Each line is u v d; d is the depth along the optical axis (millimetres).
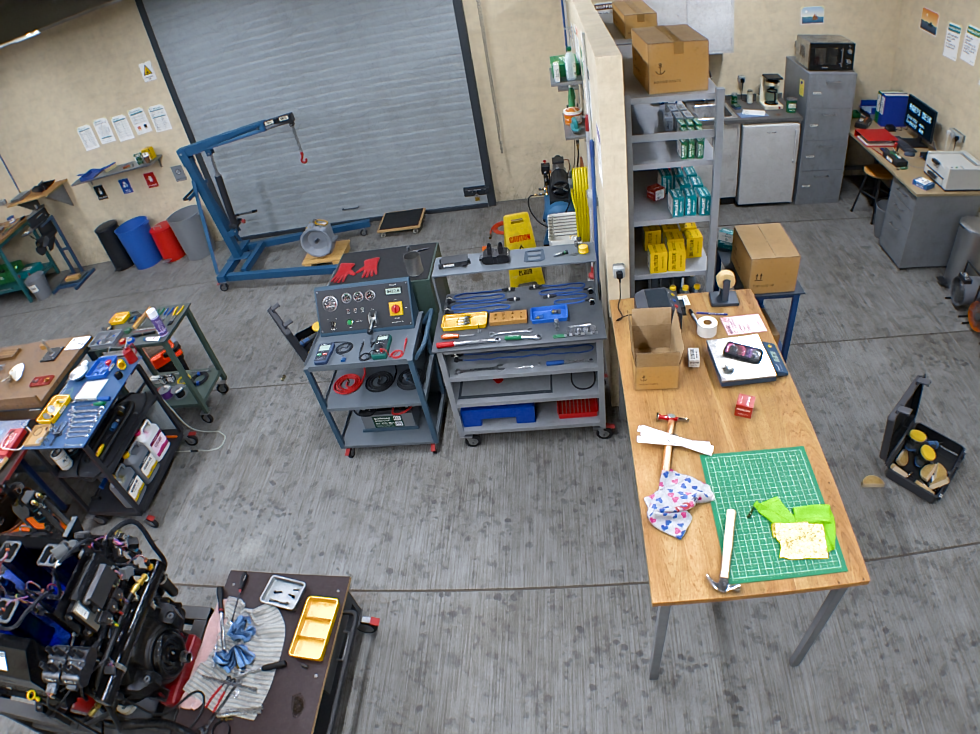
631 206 3106
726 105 5396
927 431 3293
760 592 1959
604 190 2951
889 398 3612
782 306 4463
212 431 4363
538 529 3353
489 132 5932
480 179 6199
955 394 3524
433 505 3587
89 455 3254
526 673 2747
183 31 5178
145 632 2227
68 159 6179
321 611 2653
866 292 4438
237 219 5843
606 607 2939
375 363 3388
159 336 3884
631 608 2912
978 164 3928
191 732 2214
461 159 6058
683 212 3166
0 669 1850
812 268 4771
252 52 5342
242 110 5747
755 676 2537
